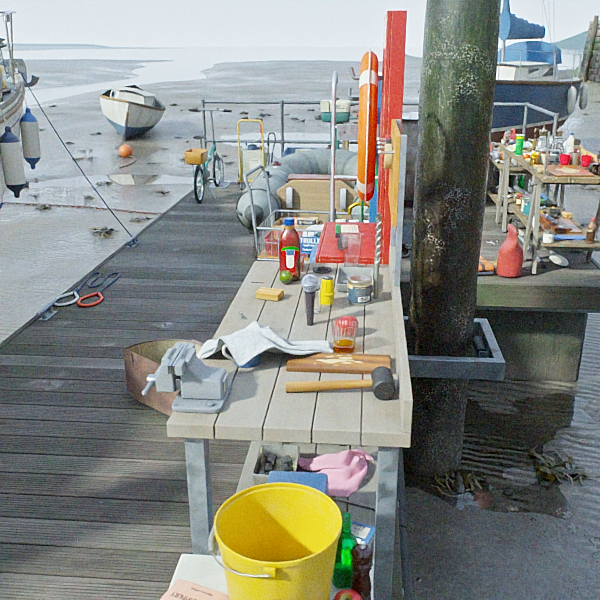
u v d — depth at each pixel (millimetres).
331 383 1867
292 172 6859
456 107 3832
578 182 5250
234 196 8534
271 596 1409
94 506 2798
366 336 2248
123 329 4538
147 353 3698
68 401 3621
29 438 3279
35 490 2896
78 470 3035
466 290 4237
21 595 2345
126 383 3815
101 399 3642
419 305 4320
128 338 4405
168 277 5556
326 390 1876
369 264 2988
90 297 5111
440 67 3802
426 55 3874
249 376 1976
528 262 5970
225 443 3244
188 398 1815
